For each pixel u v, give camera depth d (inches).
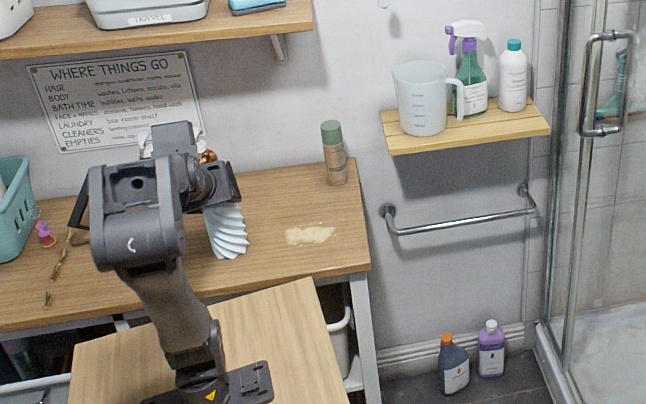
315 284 49.94
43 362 58.46
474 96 57.44
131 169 30.25
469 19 57.60
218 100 55.69
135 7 43.76
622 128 48.70
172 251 28.63
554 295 72.46
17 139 53.21
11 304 45.61
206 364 36.77
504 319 77.75
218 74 54.57
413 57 58.10
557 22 59.31
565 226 65.74
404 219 66.77
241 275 47.95
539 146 65.90
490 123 57.59
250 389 37.89
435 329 75.76
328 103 58.31
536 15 58.60
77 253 50.13
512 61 56.74
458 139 55.33
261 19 46.02
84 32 44.18
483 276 73.43
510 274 74.30
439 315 74.79
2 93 51.15
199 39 44.64
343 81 57.61
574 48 61.25
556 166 66.16
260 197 56.14
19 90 51.35
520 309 77.56
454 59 59.17
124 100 53.62
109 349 41.37
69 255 49.94
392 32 56.46
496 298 75.67
